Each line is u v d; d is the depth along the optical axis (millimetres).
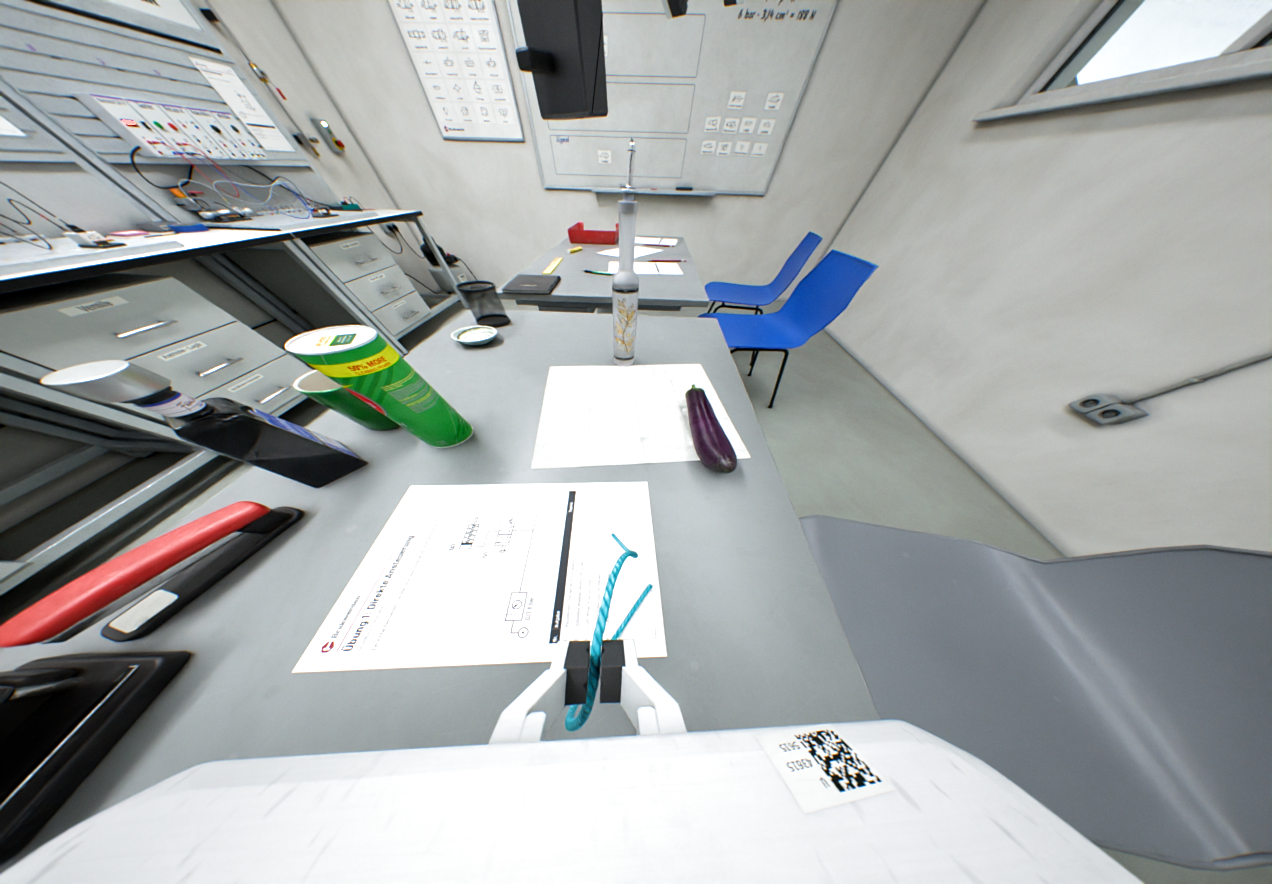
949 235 1379
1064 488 943
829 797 53
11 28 833
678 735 66
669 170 1910
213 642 203
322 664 195
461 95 1657
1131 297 847
